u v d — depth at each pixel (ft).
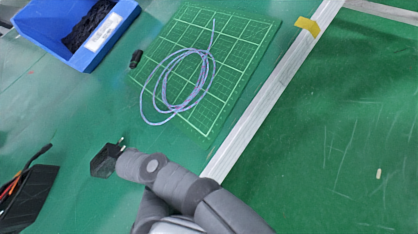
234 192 3.684
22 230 1.493
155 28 2.053
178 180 0.399
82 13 2.880
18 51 3.555
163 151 1.298
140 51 1.889
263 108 1.210
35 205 1.503
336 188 3.099
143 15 2.292
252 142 3.977
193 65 1.542
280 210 3.265
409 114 3.153
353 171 3.110
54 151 1.777
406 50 3.602
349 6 3.887
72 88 2.178
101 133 1.633
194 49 1.595
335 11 1.363
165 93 1.518
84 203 1.370
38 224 1.457
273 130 3.914
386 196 2.838
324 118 3.636
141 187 1.240
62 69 2.515
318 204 3.100
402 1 4.056
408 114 3.158
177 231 0.326
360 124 3.363
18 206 1.464
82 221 1.311
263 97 1.189
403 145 3.010
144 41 2.022
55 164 1.687
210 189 0.380
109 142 1.545
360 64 3.817
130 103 1.659
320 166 3.320
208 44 1.585
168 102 1.468
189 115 1.332
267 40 1.353
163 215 0.381
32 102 2.411
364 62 3.804
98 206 1.311
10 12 9.802
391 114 3.250
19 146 2.039
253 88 1.237
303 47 1.276
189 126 1.291
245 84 1.261
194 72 1.502
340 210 2.965
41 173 1.570
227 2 1.759
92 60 2.031
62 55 2.067
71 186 1.494
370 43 3.925
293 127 3.785
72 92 2.137
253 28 1.461
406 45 3.640
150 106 1.544
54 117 2.047
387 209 2.782
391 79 3.485
